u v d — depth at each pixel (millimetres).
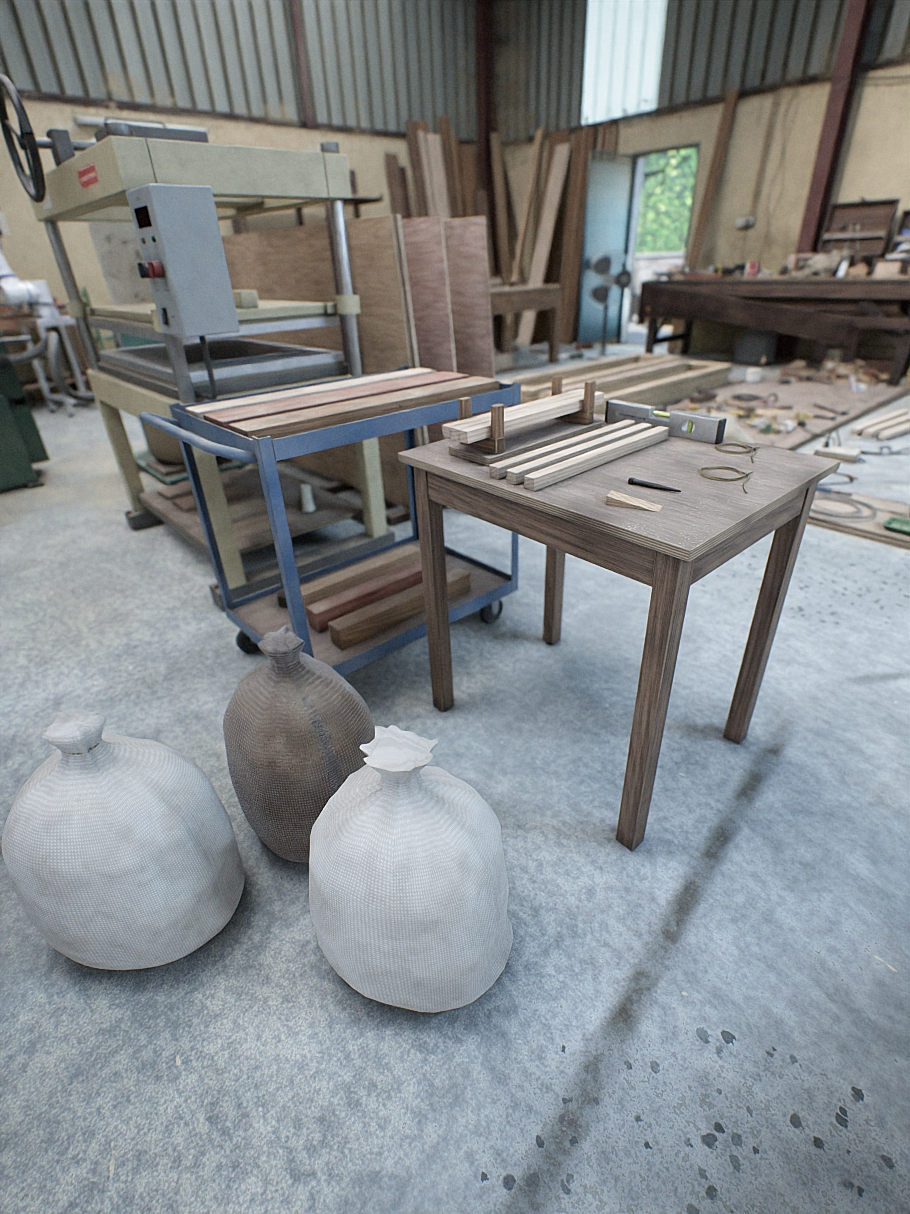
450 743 1581
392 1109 903
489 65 7979
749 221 6552
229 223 6683
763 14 5959
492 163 8506
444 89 7901
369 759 845
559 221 8324
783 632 1980
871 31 5340
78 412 5552
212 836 1065
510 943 1039
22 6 5149
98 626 2170
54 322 5114
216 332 1687
